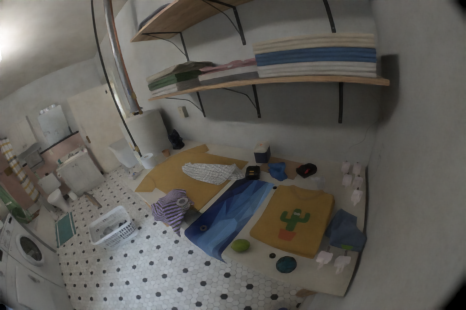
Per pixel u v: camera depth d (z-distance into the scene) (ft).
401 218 0.667
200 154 4.232
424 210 0.407
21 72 2.769
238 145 4.243
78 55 5.824
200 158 4.032
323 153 2.908
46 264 1.990
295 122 2.949
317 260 1.221
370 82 1.014
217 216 2.271
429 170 0.466
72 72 6.748
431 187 0.404
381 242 0.819
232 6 2.089
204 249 1.896
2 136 3.183
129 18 3.732
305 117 2.766
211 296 2.575
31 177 5.236
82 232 4.768
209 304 2.349
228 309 2.173
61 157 7.212
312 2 1.437
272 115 3.174
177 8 1.786
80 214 5.964
